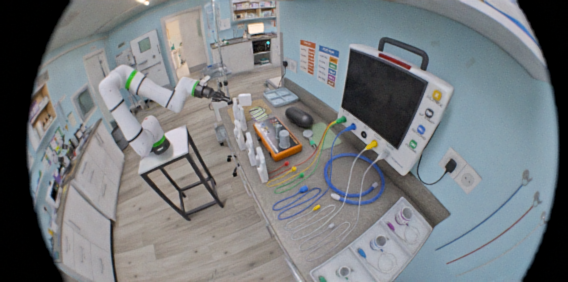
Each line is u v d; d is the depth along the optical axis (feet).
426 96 0.955
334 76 2.502
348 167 2.332
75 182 1.818
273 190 2.075
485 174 0.850
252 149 2.149
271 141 2.504
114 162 4.826
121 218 3.839
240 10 10.707
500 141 0.640
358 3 1.473
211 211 4.753
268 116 3.210
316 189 2.083
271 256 3.863
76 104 2.732
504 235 0.466
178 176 5.671
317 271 1.347
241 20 11.417
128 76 1.768
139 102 9.492
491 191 0.770
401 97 1.157
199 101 10.080
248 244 4.083
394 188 2.033
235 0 9.288
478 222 0.910
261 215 4.765
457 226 1.215
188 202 4.903
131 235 3.500
